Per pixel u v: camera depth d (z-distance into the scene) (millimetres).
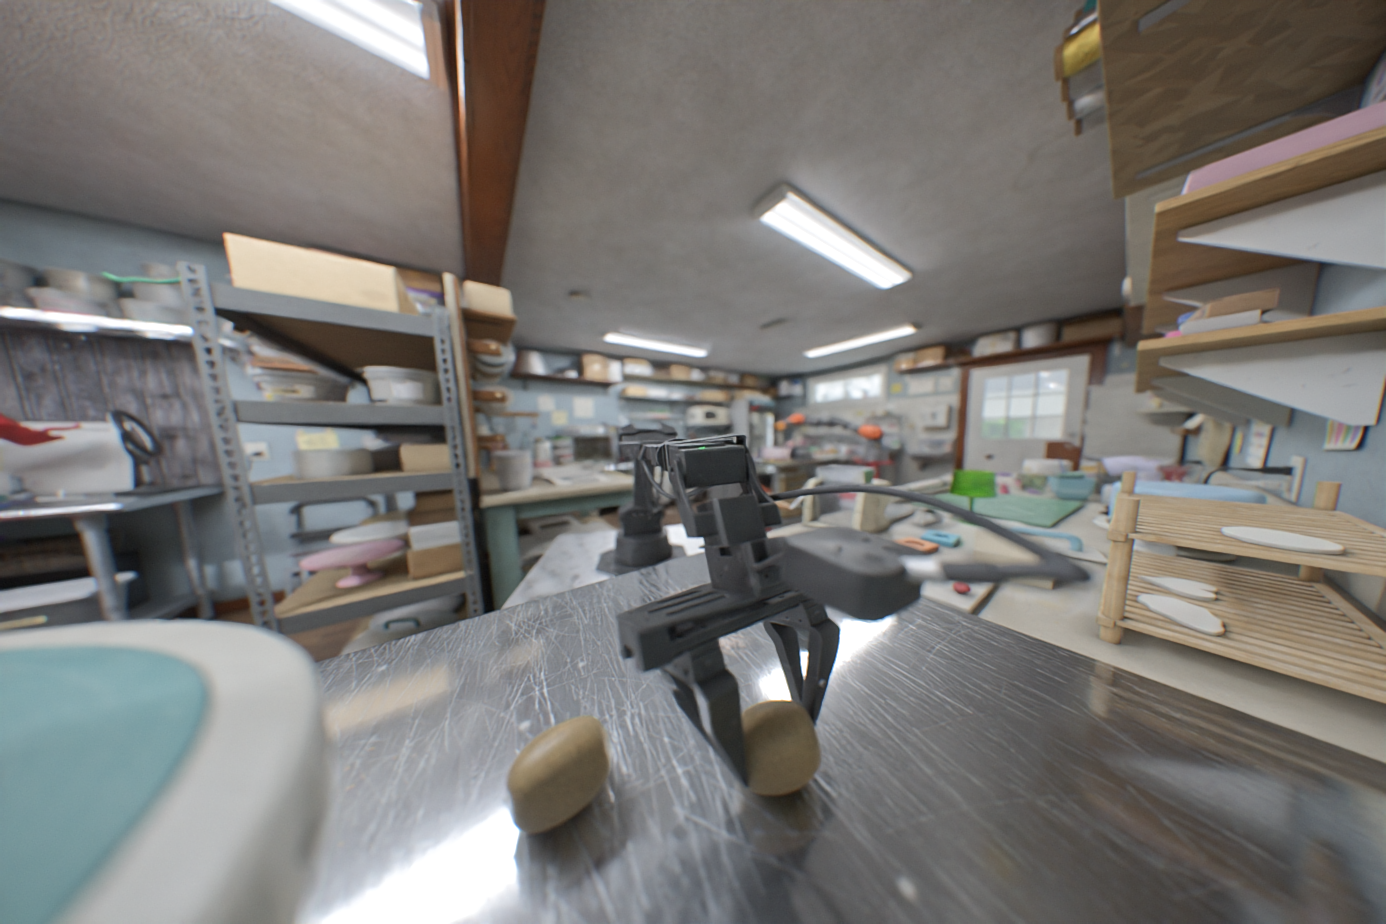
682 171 1192
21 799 58
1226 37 527
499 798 168
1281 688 273
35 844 51
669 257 1769
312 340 1136
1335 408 475
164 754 66
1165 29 516
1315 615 335
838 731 203
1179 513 387
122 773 62
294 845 61
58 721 74
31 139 1029
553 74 866
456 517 1117
